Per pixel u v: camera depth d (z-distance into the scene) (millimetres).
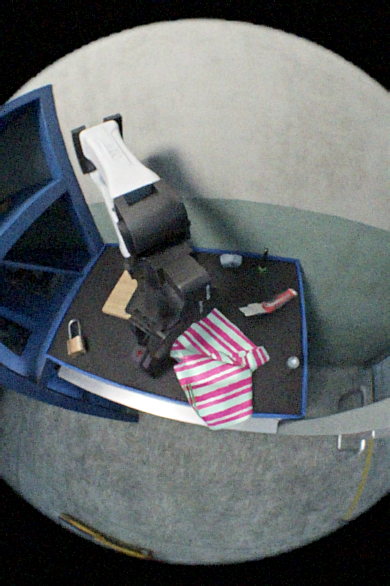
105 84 261
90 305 559
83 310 549
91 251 695
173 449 1041
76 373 465
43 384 452
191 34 146
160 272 233
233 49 181
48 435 1017
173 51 195
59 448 967
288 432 344
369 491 528
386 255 486
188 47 185
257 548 439
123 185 211
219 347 463
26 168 455
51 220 662
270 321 495
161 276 238
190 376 419
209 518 709
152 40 158
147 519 687
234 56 198
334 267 596
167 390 411
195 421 394
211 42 168
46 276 618
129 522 647
